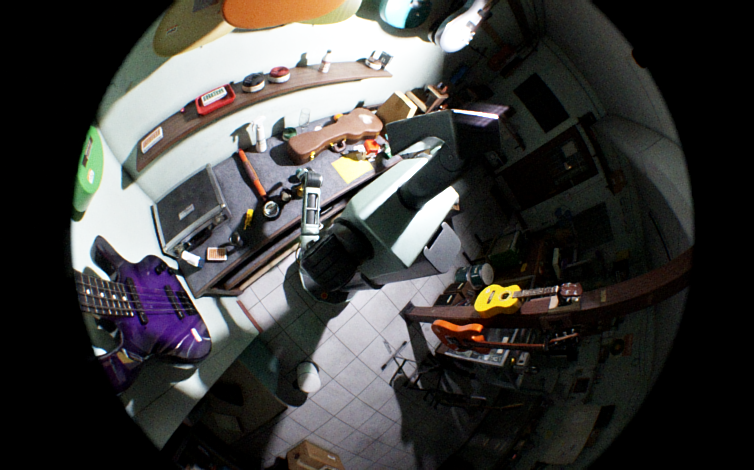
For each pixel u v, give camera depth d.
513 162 2.981
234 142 0.750
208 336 0.337
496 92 2.406
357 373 1.454
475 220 2.753
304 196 0.715
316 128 1.091
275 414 0.533
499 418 1.559
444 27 0.493
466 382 1.867
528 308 0.779
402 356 1.679
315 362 1.347
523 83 1.943
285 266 1.503
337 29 0.525
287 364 1.242
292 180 0.932
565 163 2.208
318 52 0.610
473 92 1.805
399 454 1.210
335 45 0.621
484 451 1.147
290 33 0.418
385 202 0.414
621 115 0.656
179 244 0.509
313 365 1.306
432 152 0.919
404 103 1.033
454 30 0.516
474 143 0.242
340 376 1.386
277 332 1.303
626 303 0.275
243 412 0.462
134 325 0.088
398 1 0.386
